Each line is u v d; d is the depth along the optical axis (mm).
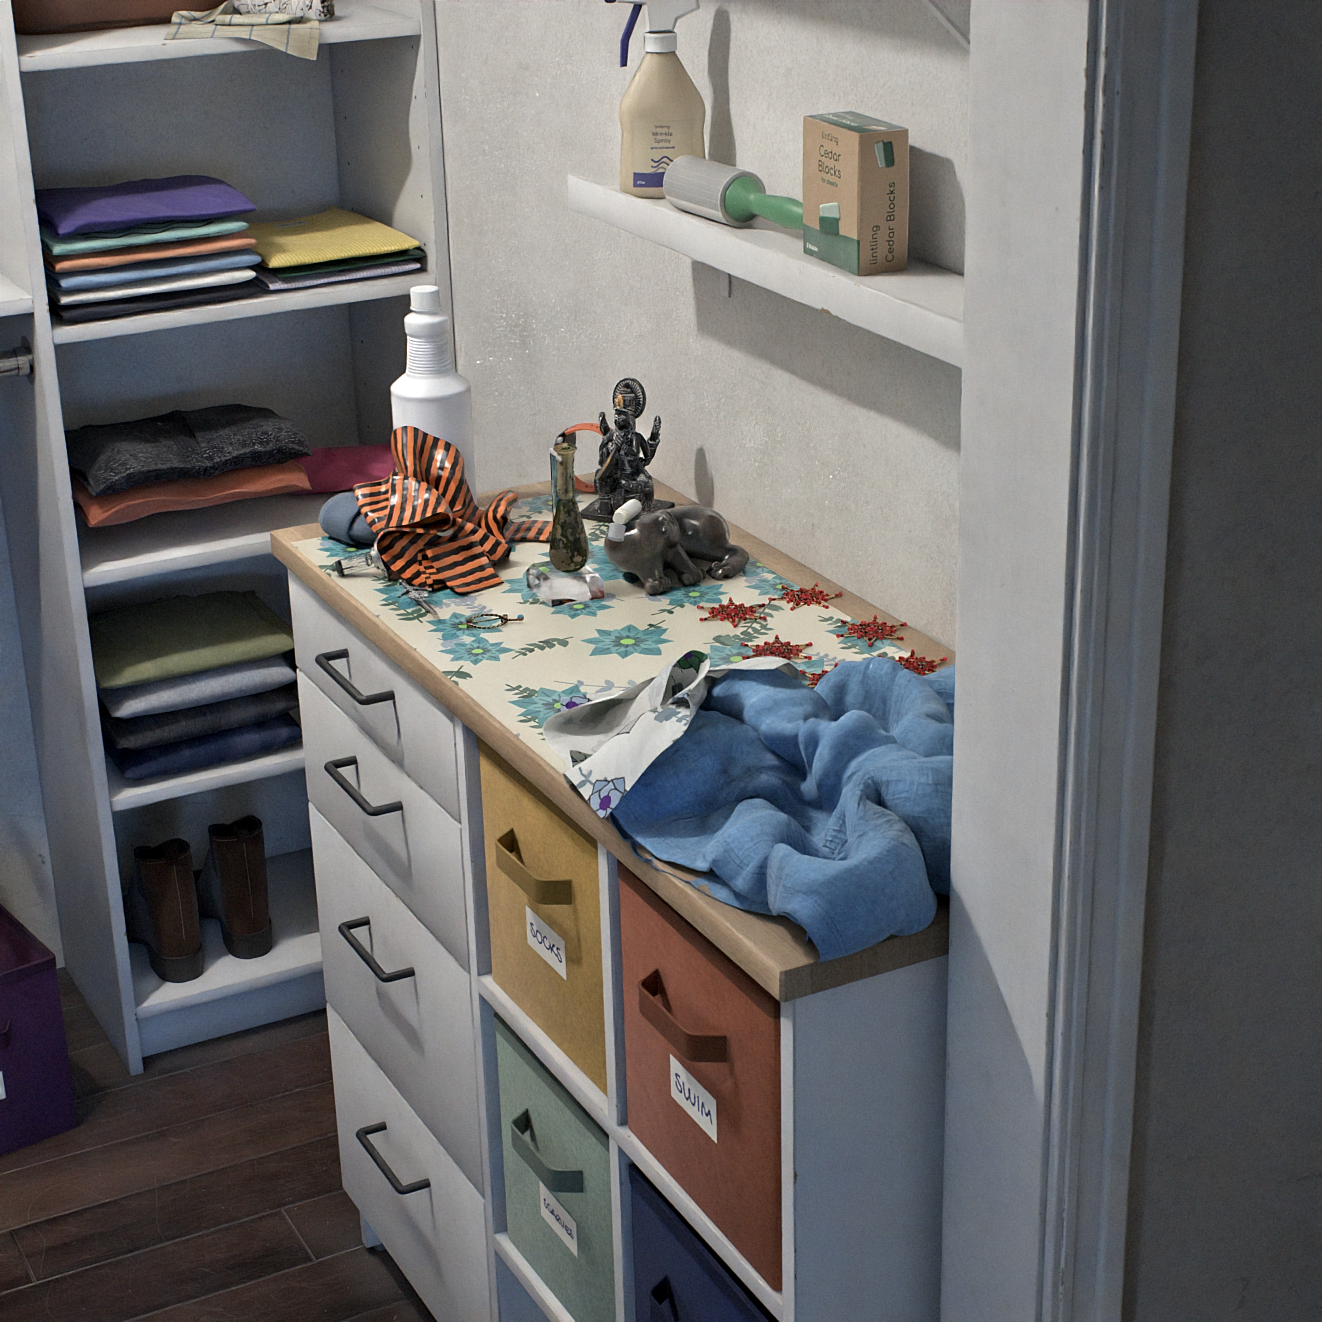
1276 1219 1882
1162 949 1722
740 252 2222
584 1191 2255
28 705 3524
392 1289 2942
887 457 2330
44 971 3178
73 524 3093
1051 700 1608
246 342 3495
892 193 2138
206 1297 2936
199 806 3707
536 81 2865
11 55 2866
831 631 2336
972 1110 1809
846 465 2402
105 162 3315
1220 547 1620
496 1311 2527
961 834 1744
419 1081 2605
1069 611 1576
